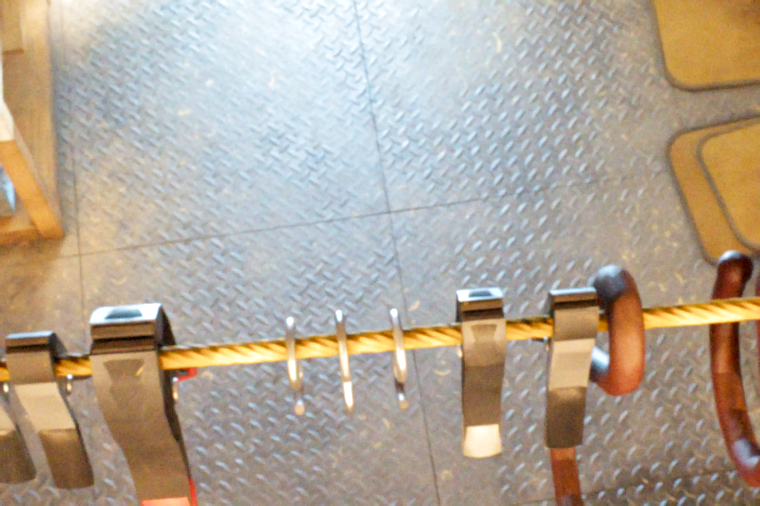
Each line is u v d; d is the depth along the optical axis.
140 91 2.847
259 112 2.821
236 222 2.723
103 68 2.871
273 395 2.578
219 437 2.548
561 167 2.755
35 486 2.519
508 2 2.914
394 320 0.563
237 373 2.597
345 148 2.783
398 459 2.524
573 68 2.846
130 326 0.544
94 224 2.728
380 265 2.679
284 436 2.546
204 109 2.826
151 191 2.754
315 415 2.561
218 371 2.599
